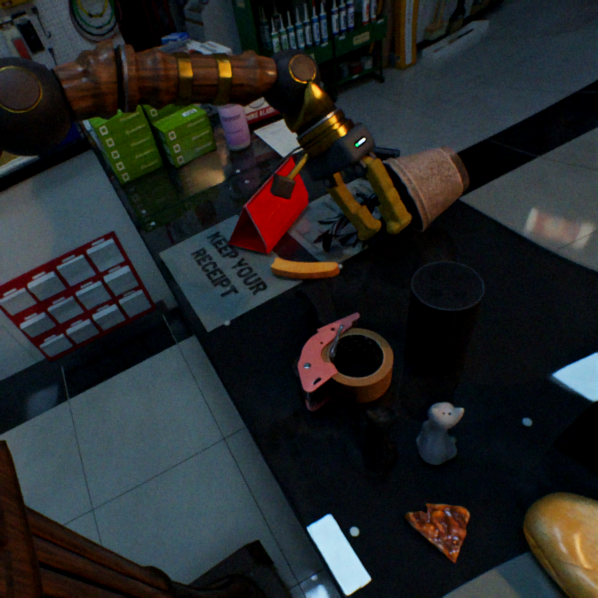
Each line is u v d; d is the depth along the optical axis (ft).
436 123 9.739
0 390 7.205
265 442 2.042
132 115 3.745
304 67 1.520
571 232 6.634
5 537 1.186
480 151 8.623
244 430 5.763
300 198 3.048
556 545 1.397
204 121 3.923
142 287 7.080
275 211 2.870
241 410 2.189
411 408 1.976
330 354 2.009
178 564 4.821
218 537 4.926
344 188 1.847
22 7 8.347
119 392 6.721
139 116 3.777
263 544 4.757
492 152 8.505
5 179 5.109
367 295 2.492
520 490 1.638
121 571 2.078
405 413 1.967
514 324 2.124
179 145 3.928
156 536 5.099
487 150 8.590
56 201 5.649
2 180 5.101
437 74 11.425
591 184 7.229
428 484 1.736
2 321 6.416
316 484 1.855
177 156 3.987
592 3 11.181
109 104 1.387
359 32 10.461
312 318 2.477
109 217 6.107
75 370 7.271
